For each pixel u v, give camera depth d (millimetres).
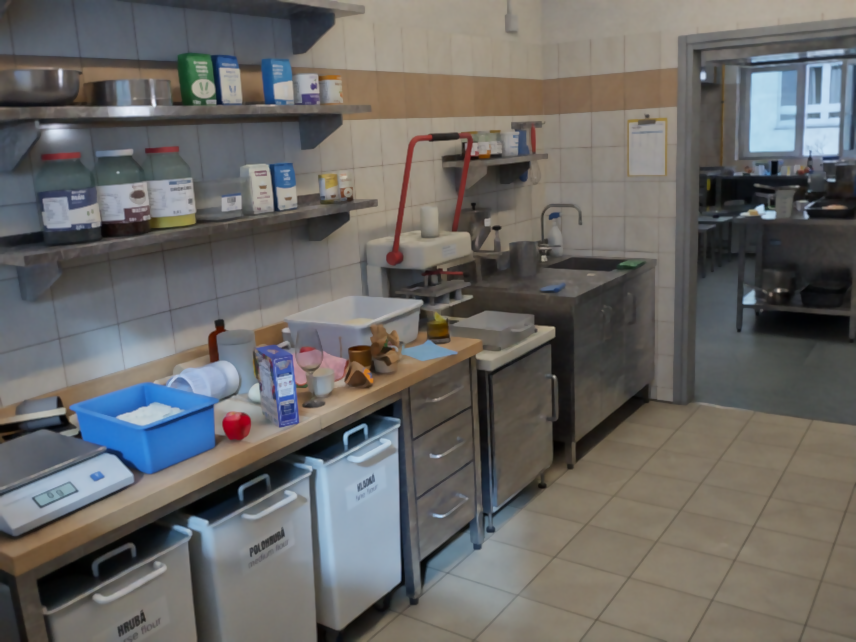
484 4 4126
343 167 3326
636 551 3096
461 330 3293
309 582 2356
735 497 3488
